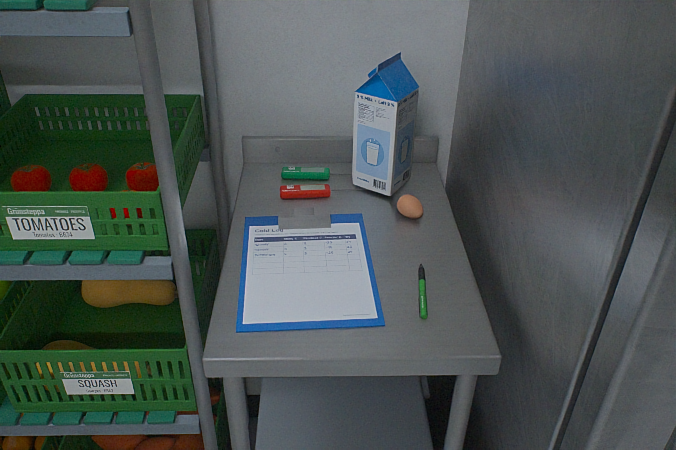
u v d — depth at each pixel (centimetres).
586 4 68.0
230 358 88.4
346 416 124.2
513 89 93.4
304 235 113.8
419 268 104.9
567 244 73.3
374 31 123.7
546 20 79.9
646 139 55.6
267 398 127.7
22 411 121.0
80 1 75.5
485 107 109.1
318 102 132.0
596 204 65.6
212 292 141.6
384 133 118.0
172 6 120.0
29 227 96.5
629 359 60.0
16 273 99.0
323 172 131.1
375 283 102.4
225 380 93.8
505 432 97.9
